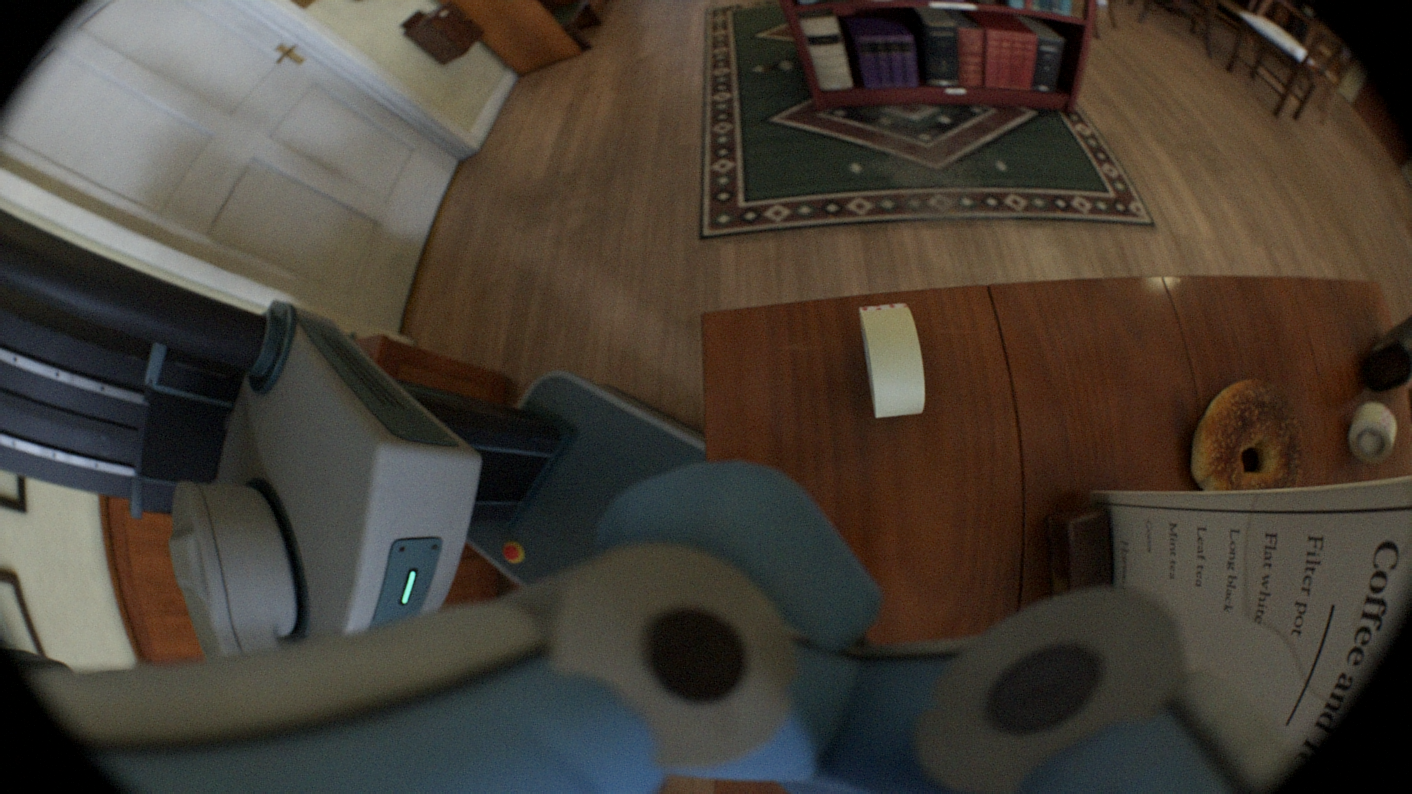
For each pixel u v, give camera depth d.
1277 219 0.549
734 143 1.210
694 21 1.522
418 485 0.229
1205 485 0.137
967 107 1.014
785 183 1.120
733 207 1.147
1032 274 0.871
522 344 1.243
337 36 0.808
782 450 0.229
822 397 0.230
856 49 0.912
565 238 1.302
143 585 0.377
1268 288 0.138
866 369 0.227
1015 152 0.939
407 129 1.355
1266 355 0.135
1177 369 0.166
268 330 0.264
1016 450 0.192
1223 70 0.594
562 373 0.871
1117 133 0.837
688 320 1.103
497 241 1.401
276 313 0.288
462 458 0.261
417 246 1.504
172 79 0.364
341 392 0.236
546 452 0.795
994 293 0.214
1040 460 0.186
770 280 1.066
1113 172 0.827
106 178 0.322
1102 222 0.826
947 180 0.984
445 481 0.248
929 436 0.208
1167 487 0.154
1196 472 0.141
